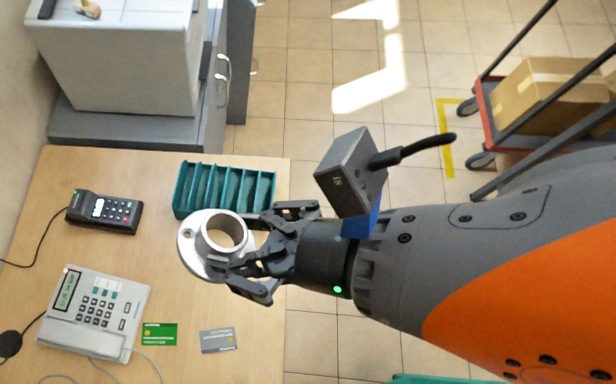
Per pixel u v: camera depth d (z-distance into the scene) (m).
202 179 0.772
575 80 1.060
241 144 1.706
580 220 0.141
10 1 0.700
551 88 1.252
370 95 1.769
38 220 0.765
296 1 2.031
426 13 1.945
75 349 0.621
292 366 1.342
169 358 0.650
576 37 1.831
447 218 0.186
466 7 1.945
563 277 0.137
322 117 1.737
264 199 0.747
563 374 0.145
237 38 1.277
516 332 0.152
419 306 0.188
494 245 0.160
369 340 1.360
